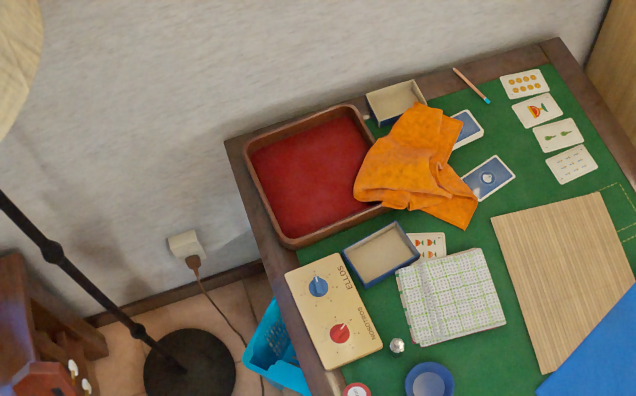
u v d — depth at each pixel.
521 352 1.063
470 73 1.355
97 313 1.760
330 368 1.040
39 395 0.674
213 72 1.136
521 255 1.147
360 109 1.310
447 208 1.194
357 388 0.942
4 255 1.333
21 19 0.568
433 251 1.158
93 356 1.735
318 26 1.142
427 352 1.067
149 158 1.268
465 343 1.074
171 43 1.034
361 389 0.941
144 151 1.243
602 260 1.139
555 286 1.116
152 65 1.058
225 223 1.608
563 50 1.390
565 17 1.403
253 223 1.186
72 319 1.564
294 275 1.121
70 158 1.164
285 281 1.131
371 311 1.104
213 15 1.020
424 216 1.192
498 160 1.250
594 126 1.290
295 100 1.301
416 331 1.076
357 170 1.231
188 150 1.299
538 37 1.433
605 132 1.283
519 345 1.070
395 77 1.364
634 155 1.255
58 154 1.140
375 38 1.231
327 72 1.264
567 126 1.289
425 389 1.030
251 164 1.206
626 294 1.103
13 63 0.547
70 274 1.030
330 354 1.052
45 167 1.153
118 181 1.289
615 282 1.117
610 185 1.222
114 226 1.422
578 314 1.089
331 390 1.035
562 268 1.133
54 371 0.668
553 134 1.279
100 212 1.353
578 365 1.043
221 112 1.240
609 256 1.143
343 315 1.086
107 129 1.143
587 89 1.337
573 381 1.032
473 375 1.046
